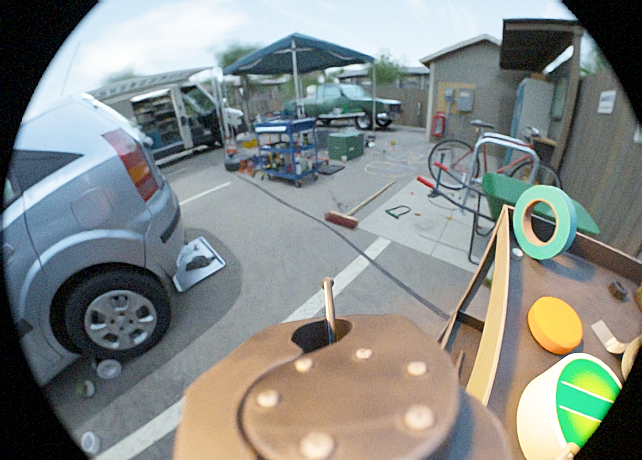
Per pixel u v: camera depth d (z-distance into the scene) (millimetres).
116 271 685
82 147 475
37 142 315
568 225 204
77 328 529
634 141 473
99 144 539
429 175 2983
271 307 1202
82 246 515
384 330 68
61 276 447
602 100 767
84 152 485
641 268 155
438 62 4058
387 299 1210
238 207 2361
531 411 100
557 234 226
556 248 228
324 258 1552
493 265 1344
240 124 6523
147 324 857
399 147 4673
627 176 569
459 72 3886
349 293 1269
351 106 6923
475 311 1058
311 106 7985
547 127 2061
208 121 6151
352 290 1288
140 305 802
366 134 6445
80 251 510
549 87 1750
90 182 510
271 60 4936
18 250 291
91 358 756
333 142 3614
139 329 860
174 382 774
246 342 66
